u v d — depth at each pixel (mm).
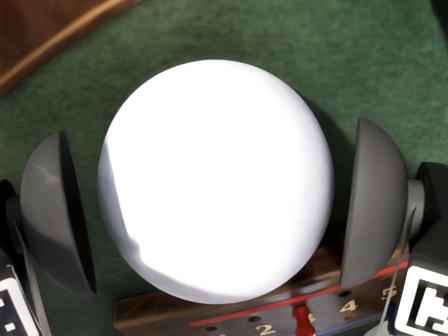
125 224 83
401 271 175
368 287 181
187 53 109
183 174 76
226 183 75
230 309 179
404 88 124
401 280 182
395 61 116
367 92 124
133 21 101
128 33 103
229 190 75
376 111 130
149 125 81
